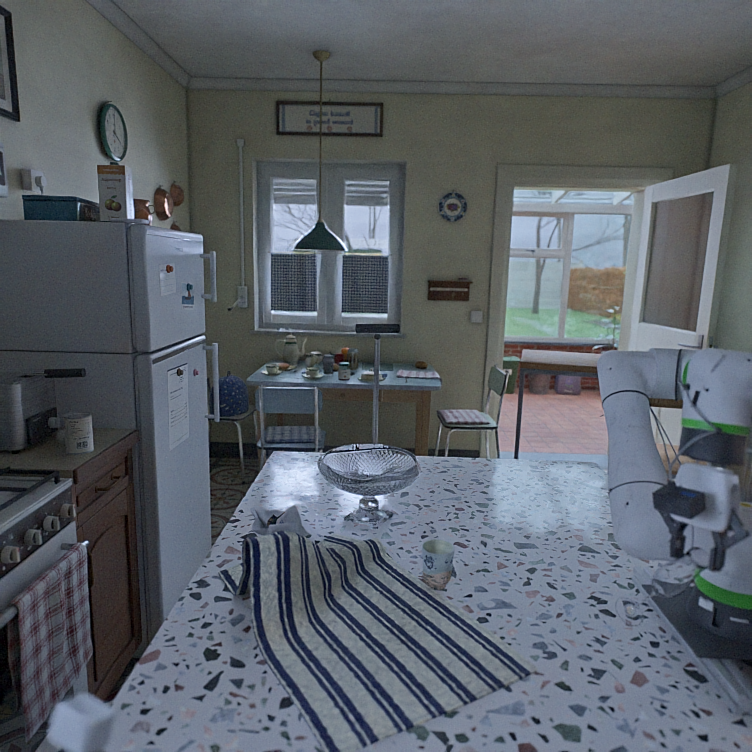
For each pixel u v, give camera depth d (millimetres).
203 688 1039
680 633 1157
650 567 1505
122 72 3062
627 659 1145
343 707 997
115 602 1858
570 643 1190
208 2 2807
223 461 4339
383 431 4427
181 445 2223
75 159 2629
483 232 4137
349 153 4062
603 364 1431
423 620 1248
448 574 1363
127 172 1927
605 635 1219
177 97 3856
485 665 1111
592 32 3048
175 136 3841
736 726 982
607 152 4015
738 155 3669
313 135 4037
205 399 2506
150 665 1095
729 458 961
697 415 986
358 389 3588
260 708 995
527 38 3148
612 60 3443
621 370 1385
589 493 1998
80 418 1651
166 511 2087
